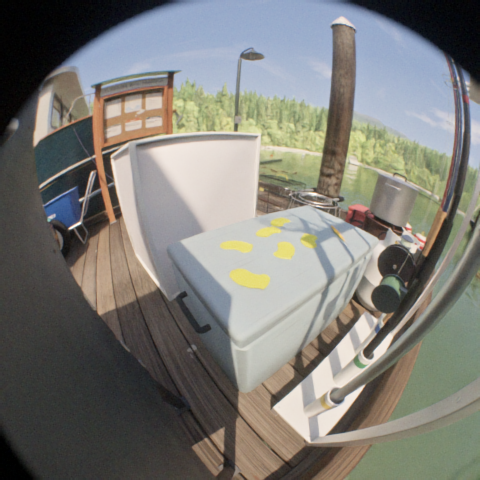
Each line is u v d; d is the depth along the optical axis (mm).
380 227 994
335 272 482
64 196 942
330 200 1712
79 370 104
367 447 355
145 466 93
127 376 223
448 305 121
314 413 441
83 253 1280
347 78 976
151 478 83
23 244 59
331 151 1747
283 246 554
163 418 251
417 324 162
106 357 184
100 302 877
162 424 225
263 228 638
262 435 507
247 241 567
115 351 231
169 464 136
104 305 865
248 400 606
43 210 99
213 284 417
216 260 486
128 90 828
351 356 668
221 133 629
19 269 52
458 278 105
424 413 123
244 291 406
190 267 459
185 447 232
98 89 543
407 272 400
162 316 861
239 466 414
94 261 1184
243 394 622
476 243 79
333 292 563
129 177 573
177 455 177
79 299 172
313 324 623
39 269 85
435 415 100
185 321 852
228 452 451
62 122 871
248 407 585
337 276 495
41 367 52
